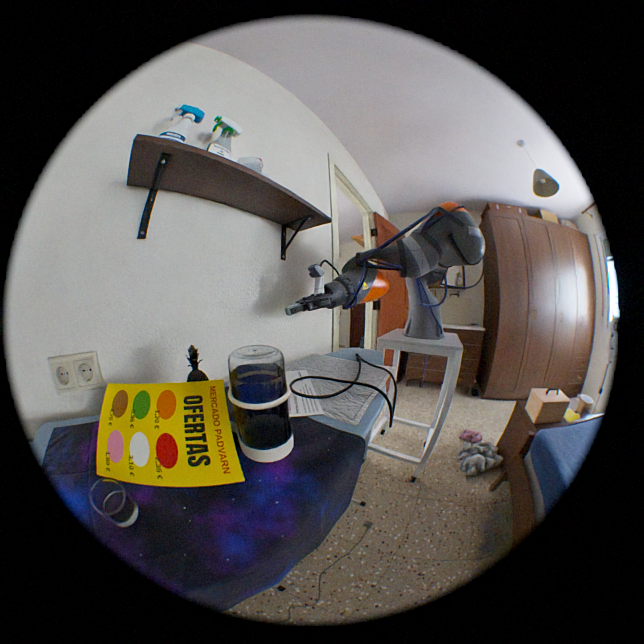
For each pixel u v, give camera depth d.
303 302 0.443
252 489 0.119
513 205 0.775
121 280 0.216
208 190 0.306
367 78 0.267
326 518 0.132
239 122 0.325
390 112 0.529
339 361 0.555
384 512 0.484
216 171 0.245
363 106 0.530
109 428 0.092
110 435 0.086
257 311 0.535
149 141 0.092
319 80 0.333
